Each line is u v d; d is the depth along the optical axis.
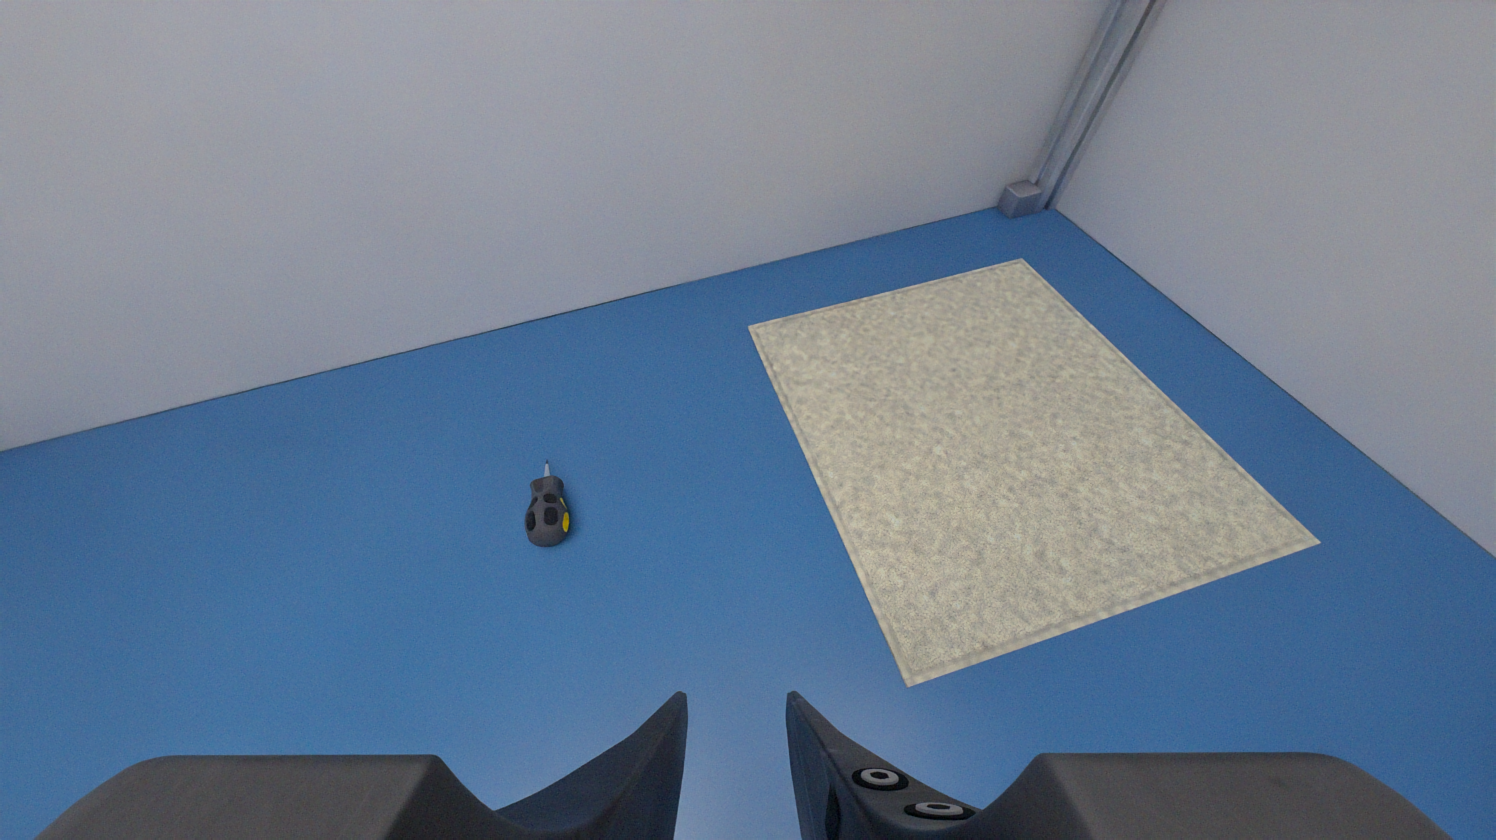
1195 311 0.578
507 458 0.532
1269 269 0.500
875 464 0.493
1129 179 0.610
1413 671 0.366
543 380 0.594
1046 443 0.493
